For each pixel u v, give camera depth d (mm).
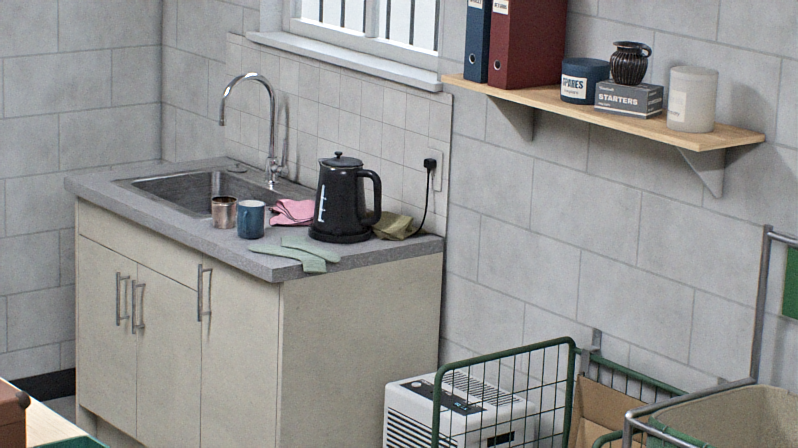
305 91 5712
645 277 4654
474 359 4631
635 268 4678
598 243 4774
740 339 4427
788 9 4183
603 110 4438
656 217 4597
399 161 5382
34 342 6319
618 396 4722
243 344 5128
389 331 5207
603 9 4650
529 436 4944
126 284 5612
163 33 6352
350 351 5132
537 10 4666
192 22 6194
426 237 5259
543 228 4935
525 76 4692
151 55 6352
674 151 4519
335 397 5136
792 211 4249
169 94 6372
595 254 4788
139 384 5629
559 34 4734
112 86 6282
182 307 5365
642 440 4662
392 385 5025
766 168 4294
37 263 6255
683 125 4254
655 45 4524
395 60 5486
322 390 5100
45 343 6348
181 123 6334
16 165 6119
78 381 5947
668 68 4499
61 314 6362
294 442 5079
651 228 4615
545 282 4956
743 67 4310
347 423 5186
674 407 4137
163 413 5534
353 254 5059
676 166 4520
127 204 5470
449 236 5256
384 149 5431
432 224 5297
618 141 4668
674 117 4266
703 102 4238
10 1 5969
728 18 4327
